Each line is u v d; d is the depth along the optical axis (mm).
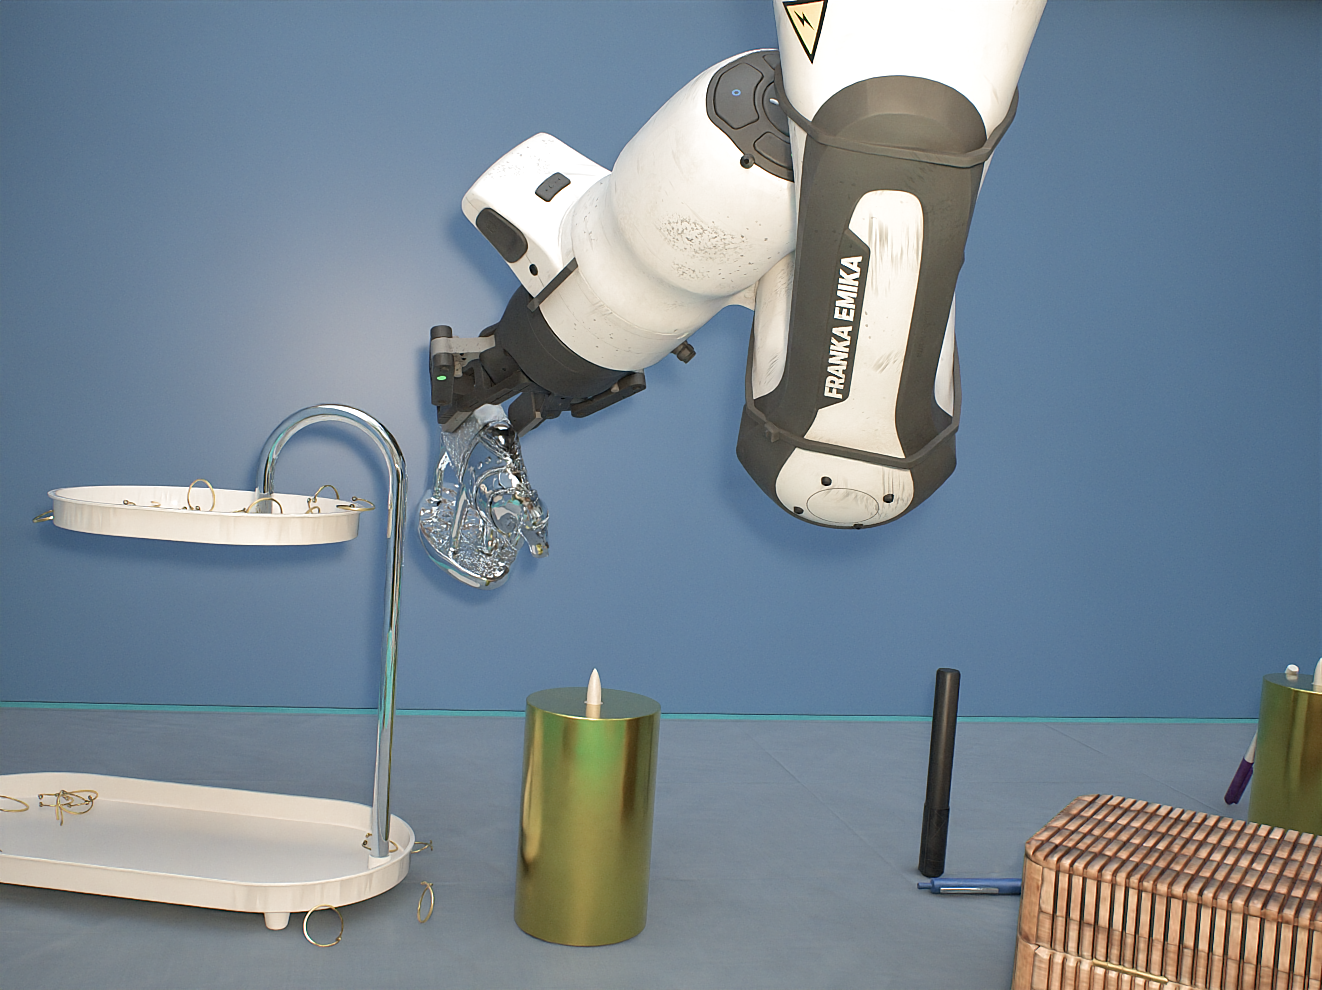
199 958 654
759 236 563
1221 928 547
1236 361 1355
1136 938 568
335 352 1158
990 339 1292
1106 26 1293
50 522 1118
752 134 537
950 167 439
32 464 1111
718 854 864
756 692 1269
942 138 431
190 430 1137
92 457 1121
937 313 495
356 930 703
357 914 724
